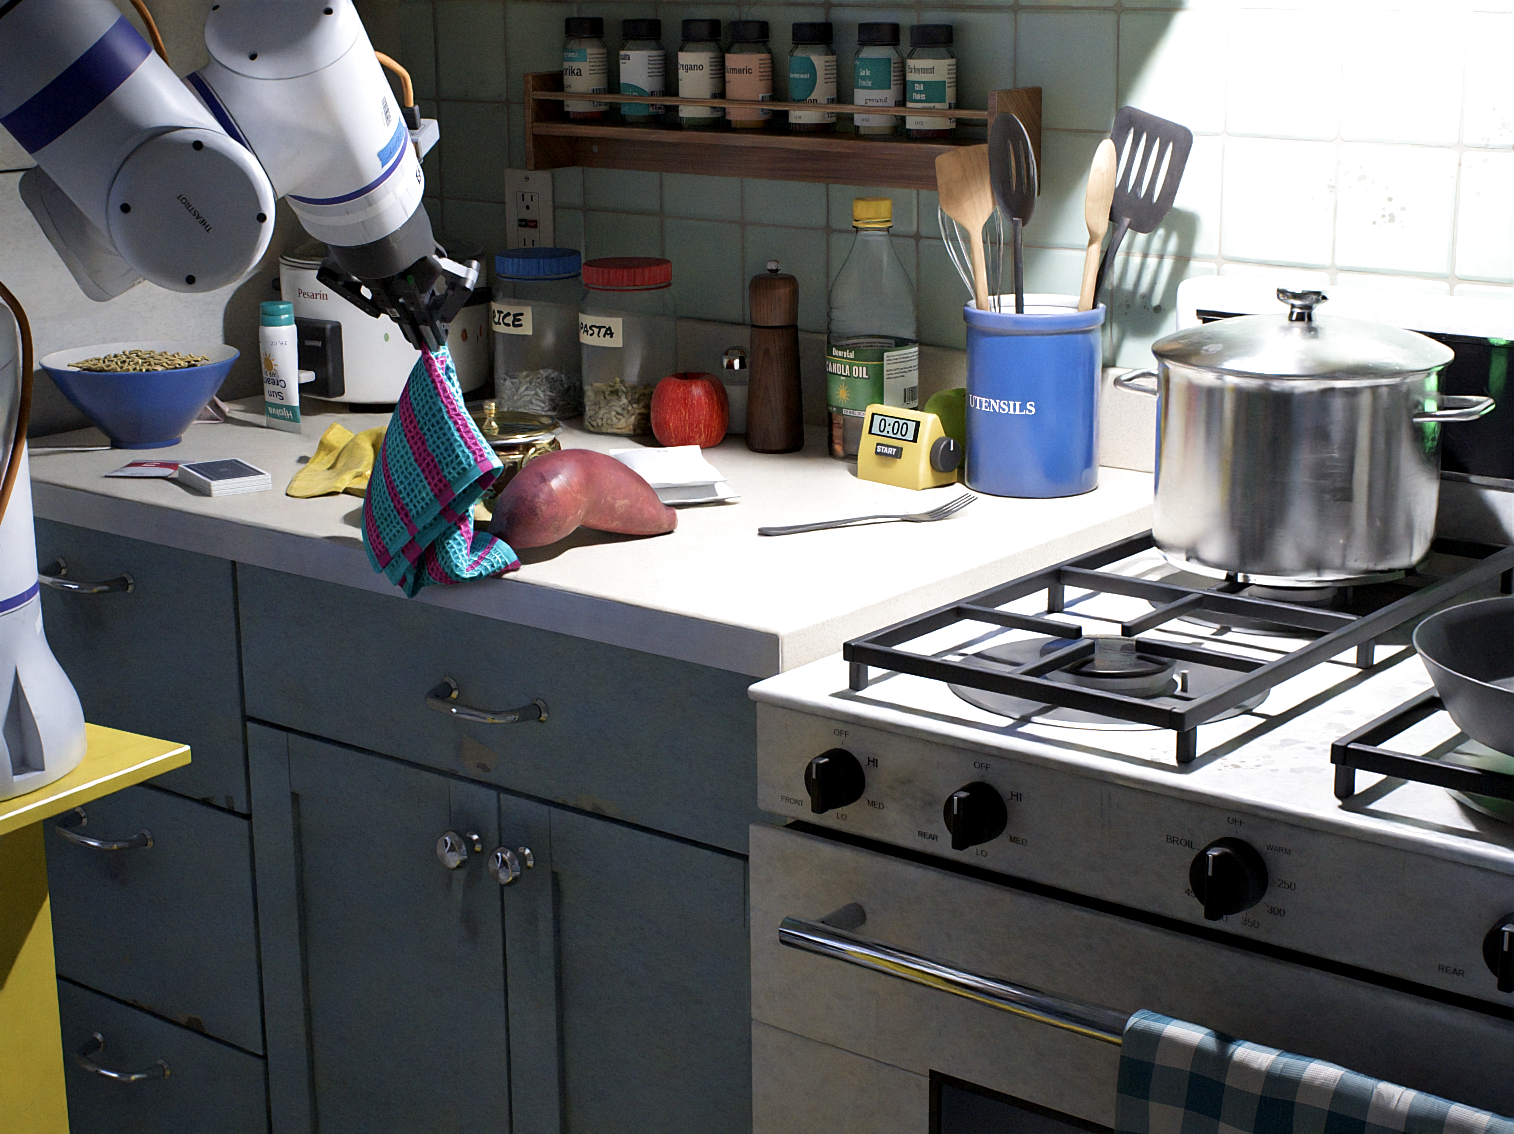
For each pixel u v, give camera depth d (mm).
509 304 2734
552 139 2612
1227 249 2198
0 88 1468
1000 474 2177
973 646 1833
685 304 2601
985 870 1689
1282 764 1570
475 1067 2122
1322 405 1806
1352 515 1828
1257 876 1511
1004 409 2161
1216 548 1862
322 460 2334
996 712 1674
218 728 2251
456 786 2065
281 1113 2308
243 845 2262
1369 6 2072
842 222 2454
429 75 2767
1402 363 1816
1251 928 1536
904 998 1706
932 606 1922
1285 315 1916
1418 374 1819
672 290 2608
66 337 2521
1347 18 2086
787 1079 1790
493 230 2753
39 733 1499
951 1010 1682
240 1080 2338
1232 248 2195
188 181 1493
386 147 1713
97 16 1477
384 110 1699
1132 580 1873
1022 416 2157
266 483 2235
